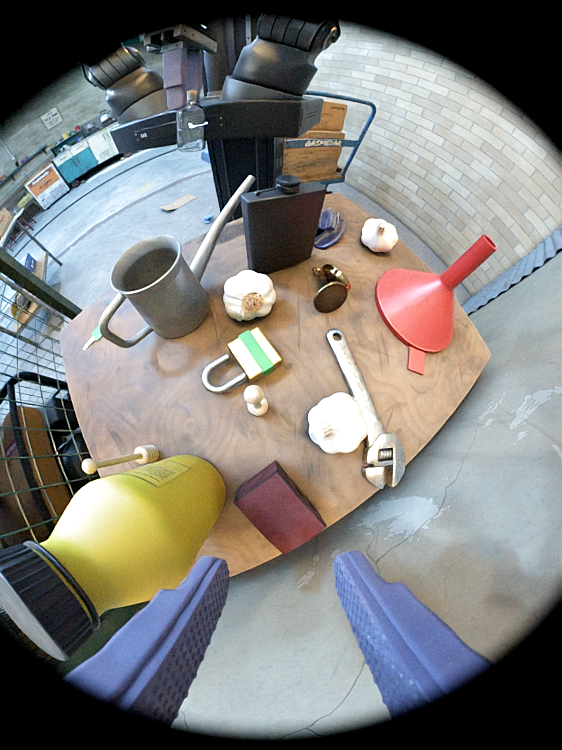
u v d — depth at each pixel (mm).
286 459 219
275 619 113
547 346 141
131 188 1584
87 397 232
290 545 151
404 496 199
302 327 254
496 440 145
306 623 96
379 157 1017
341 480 213
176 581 72
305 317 258
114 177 1774
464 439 199
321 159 808
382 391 236
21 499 216
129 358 245
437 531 117
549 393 103
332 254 285
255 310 222
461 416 246
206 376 225
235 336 251
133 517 75
